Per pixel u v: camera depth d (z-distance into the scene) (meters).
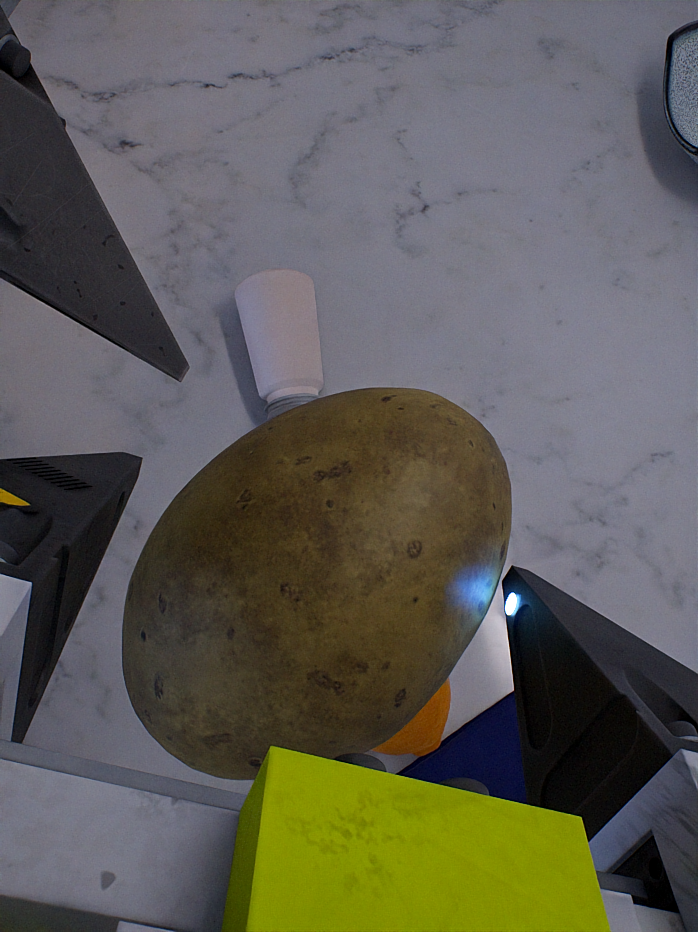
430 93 0.615
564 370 0.539
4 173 0.132
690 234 0.588
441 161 0.592
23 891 0.052
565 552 0.494
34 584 0.079
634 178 0.602
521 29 0.647
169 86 0.596
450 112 0.610
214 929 0.054
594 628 0.129
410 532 0.128
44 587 0.083
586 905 0.055
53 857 0.054
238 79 0.604
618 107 0.626
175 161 0.572
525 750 0.124
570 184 0.595
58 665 0.446
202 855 0.058
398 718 0.138
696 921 0.078
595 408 0.531
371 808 0.055
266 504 0.129
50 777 0.059
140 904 0.054
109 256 0.142
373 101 0.607
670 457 0.523
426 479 0.132
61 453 0.489
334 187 0.576
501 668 0.466
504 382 0.532
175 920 0.054
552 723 0.118
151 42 0.609
